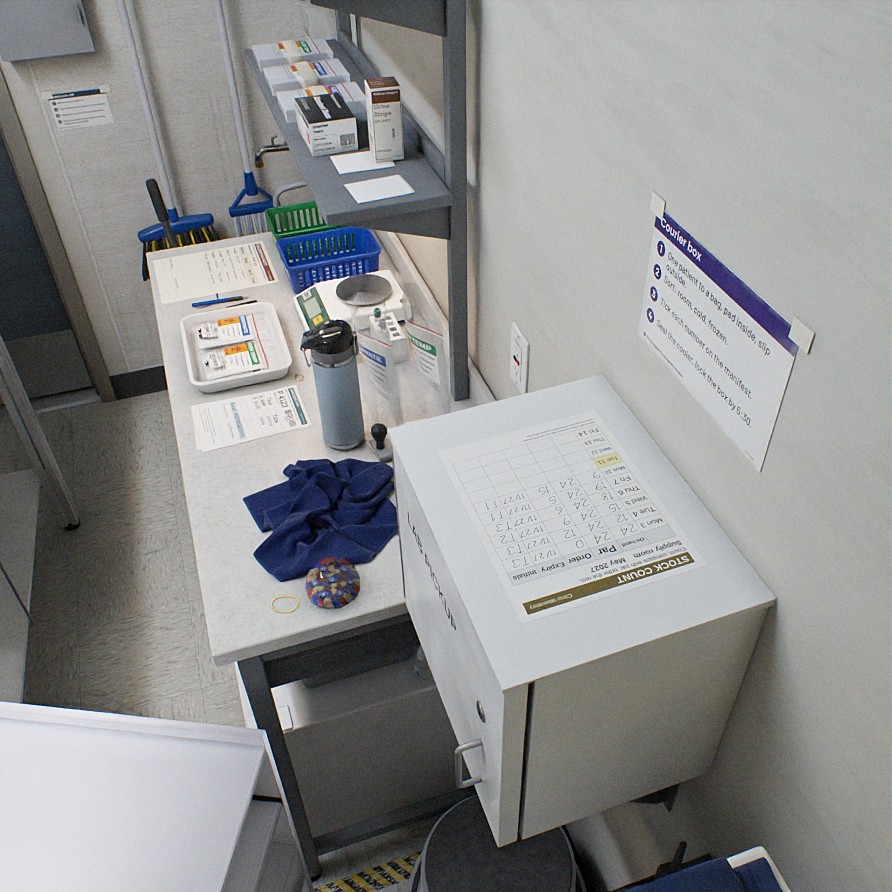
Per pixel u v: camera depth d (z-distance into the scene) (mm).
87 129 2622
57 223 2769
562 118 1131
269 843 1265
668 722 1021
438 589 1066
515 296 1458
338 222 1431
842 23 646
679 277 944
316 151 1576
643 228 997
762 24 728
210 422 1744
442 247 1812
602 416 1129
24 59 2453
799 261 753
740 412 892
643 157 961
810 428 792
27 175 2638
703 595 915
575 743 975
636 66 931
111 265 2913
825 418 769
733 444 921
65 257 2834
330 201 1451
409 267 2046
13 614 2220
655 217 966
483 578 943
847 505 767
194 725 1209
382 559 1478
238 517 1552
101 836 1118
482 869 1626
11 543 2398
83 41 2410
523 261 1385
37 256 2902
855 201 675
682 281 940
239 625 1379
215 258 2220
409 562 1235
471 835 1672
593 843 1768
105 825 1129
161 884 1074
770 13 716
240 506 1572
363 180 1508
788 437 826
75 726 1234
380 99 1485
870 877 866
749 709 1021
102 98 2581
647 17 890
